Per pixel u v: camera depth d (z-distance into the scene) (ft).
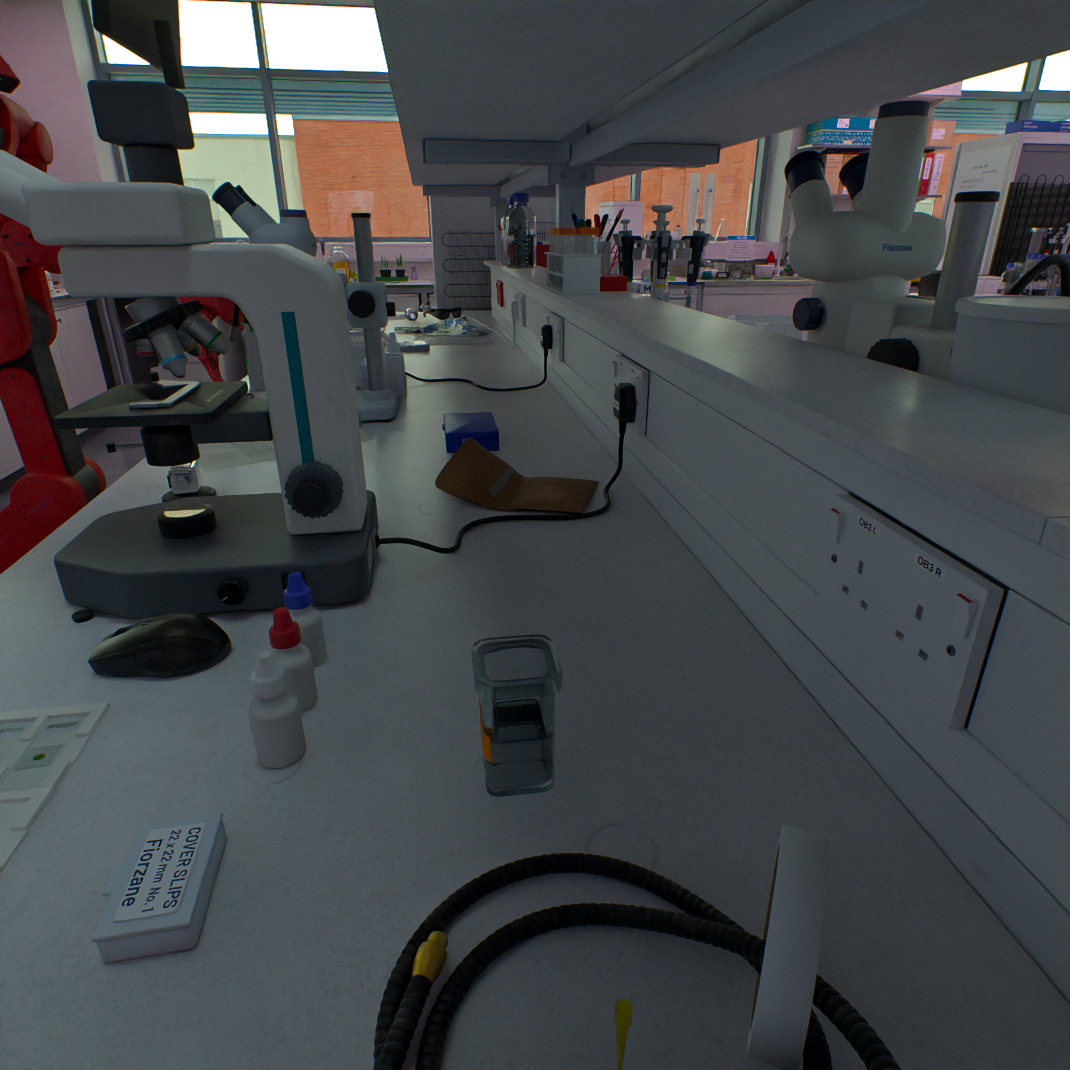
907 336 2.257
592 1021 1.067
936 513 1.319
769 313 18.034
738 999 1.097
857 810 1.457
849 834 1.398
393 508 3.057
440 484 3.083
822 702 1.771
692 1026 1.060
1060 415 1.503
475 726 1.705
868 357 2.321
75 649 2.022
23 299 5.297
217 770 1.566
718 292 17.624
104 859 1.343
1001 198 13.701
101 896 1.268
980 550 1.217
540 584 2.395
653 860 1.341
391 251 18.140
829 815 1.444
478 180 8.434
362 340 5.326
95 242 1.901
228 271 1.998
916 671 1.359
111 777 1.546
